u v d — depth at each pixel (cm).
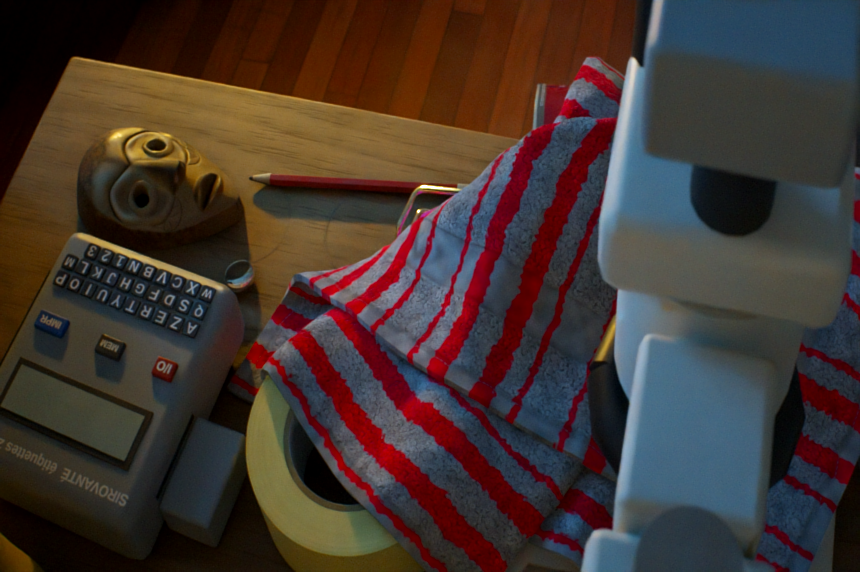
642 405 40.6
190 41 192.0
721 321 42.2
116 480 64.3
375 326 68.8
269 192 81.4
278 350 68.4
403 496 62.6
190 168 79.4
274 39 192.2
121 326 69.6
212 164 80.9
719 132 33.8
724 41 32.5
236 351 73.0
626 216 40.1
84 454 65.0
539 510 63.6
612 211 40.4
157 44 191.6
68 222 79.9
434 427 64.4
